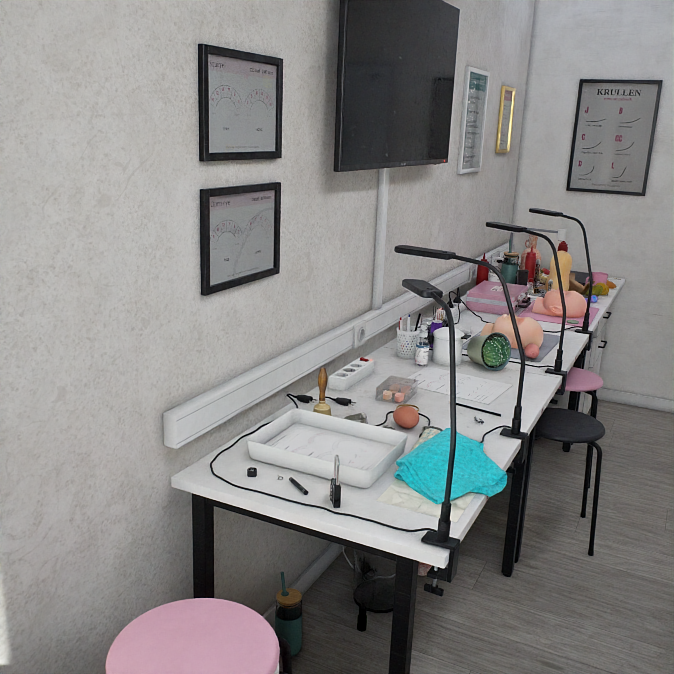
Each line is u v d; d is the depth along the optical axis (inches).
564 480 131.78
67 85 49.50
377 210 99.81
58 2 47.78
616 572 104.67
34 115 47.49
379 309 103.85
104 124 53.04
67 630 57.93
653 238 160.18
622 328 167.41
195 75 61.27
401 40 90.50
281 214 77.37
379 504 61.53
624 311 166.36
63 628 57.48
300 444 71.04
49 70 47.99
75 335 53.74
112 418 58.75
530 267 150.40
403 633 59.09
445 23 103.31
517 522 99.82
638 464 139.48
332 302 91.89
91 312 54.82
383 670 83.93
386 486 64.66
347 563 104.11
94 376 56.17
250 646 53.34
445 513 55.23
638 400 169.09
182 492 69.11
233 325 72.45
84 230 52.92
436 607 95.36
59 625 57.03
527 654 87.48
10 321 48.35
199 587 68.08
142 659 51.64
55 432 53.48
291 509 60.15
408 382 91.03
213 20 62.25
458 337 97.25
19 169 47.11
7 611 52.05
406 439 70.59
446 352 97.70
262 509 60.97
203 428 67.90
